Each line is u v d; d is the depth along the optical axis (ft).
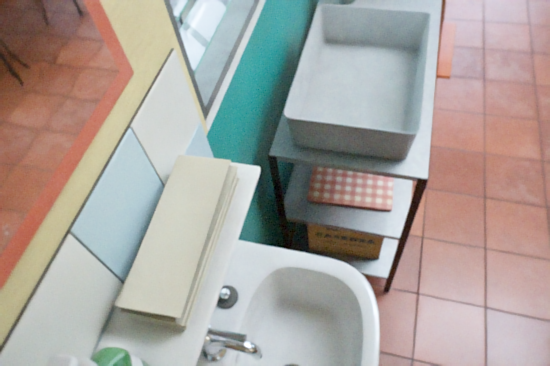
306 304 3.217
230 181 2.009
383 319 5.421
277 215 5.033
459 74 7.670
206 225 1.872
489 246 5.832
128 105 1.764
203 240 1.830
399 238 4.348
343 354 3.012
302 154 3.693
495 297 5.448
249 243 3.084
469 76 7.621
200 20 3.115
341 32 4.347
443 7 5.407
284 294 3.217
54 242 1.467
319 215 4.579
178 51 2.103
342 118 3.871
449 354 5.126
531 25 8.217
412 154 3.590
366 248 5.191
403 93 3.973
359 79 4.126
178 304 1.685
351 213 4.557
